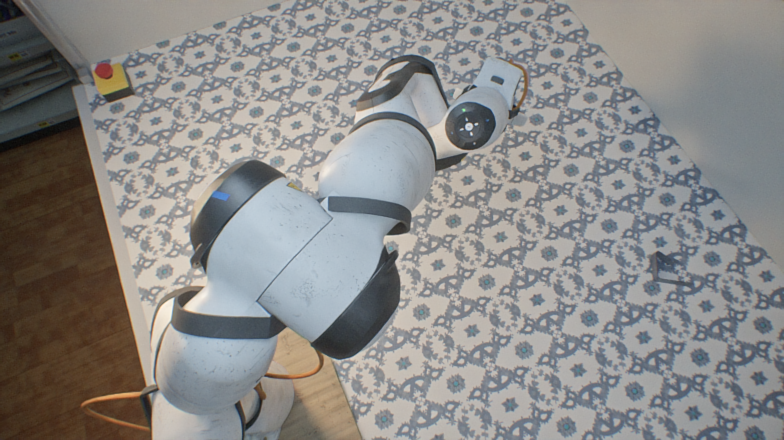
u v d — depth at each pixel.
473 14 1.392
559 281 1.086
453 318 1.056
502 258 1.108
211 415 0.622
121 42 1.309
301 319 0.437
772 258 1.103
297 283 0.426
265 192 0.440
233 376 0.438
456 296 1.074
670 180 1.183
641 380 1.005
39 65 1.889
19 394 1.697
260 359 0.450
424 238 1.128
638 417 0.978
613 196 1.167
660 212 1.150
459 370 1.014
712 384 1.002
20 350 1.755
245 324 0.437
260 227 0.427
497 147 1.222
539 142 1.226
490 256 1.110
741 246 1.116
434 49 1.344
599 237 1.127
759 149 1.027
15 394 1.698
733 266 1.098
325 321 0.433
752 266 1.098
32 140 2.080
